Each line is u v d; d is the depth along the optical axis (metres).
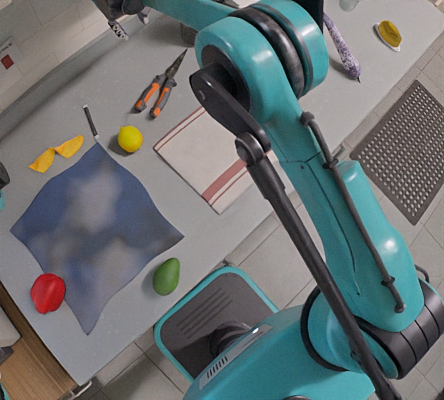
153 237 0.832
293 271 1.719
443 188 1.892
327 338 0.461
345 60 0.955
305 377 0.529
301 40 0.278
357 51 1.028
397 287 0.333
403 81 2.093
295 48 0.283
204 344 1.376
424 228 1.815
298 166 0.322
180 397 1.516
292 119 0.298
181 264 0.820
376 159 1.907
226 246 0.838
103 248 0.818
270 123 0.313
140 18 0.775
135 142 0.848
